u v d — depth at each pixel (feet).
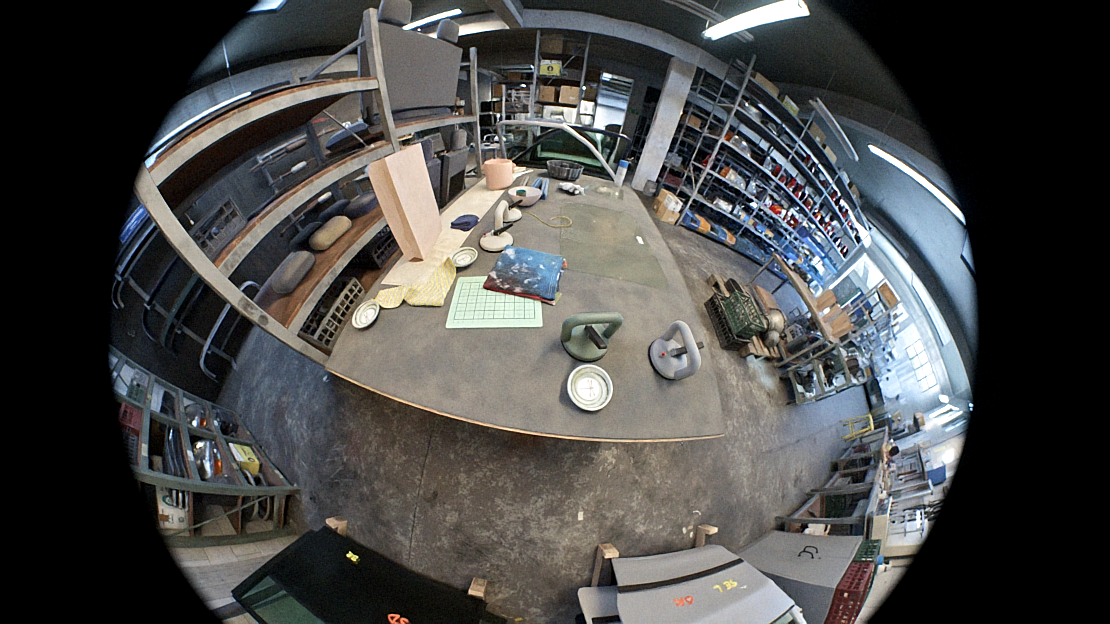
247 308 0.682
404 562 1.725
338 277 2.479
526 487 2.980
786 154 3.573
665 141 8.788
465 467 3.057
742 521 2.195
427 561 1.867
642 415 1.202
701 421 1.177
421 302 1.507
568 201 2.878
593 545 2.380
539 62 9.380
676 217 9.137
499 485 2.954
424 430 3.310
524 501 2.832
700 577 1.086
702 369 1.423
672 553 1.934
